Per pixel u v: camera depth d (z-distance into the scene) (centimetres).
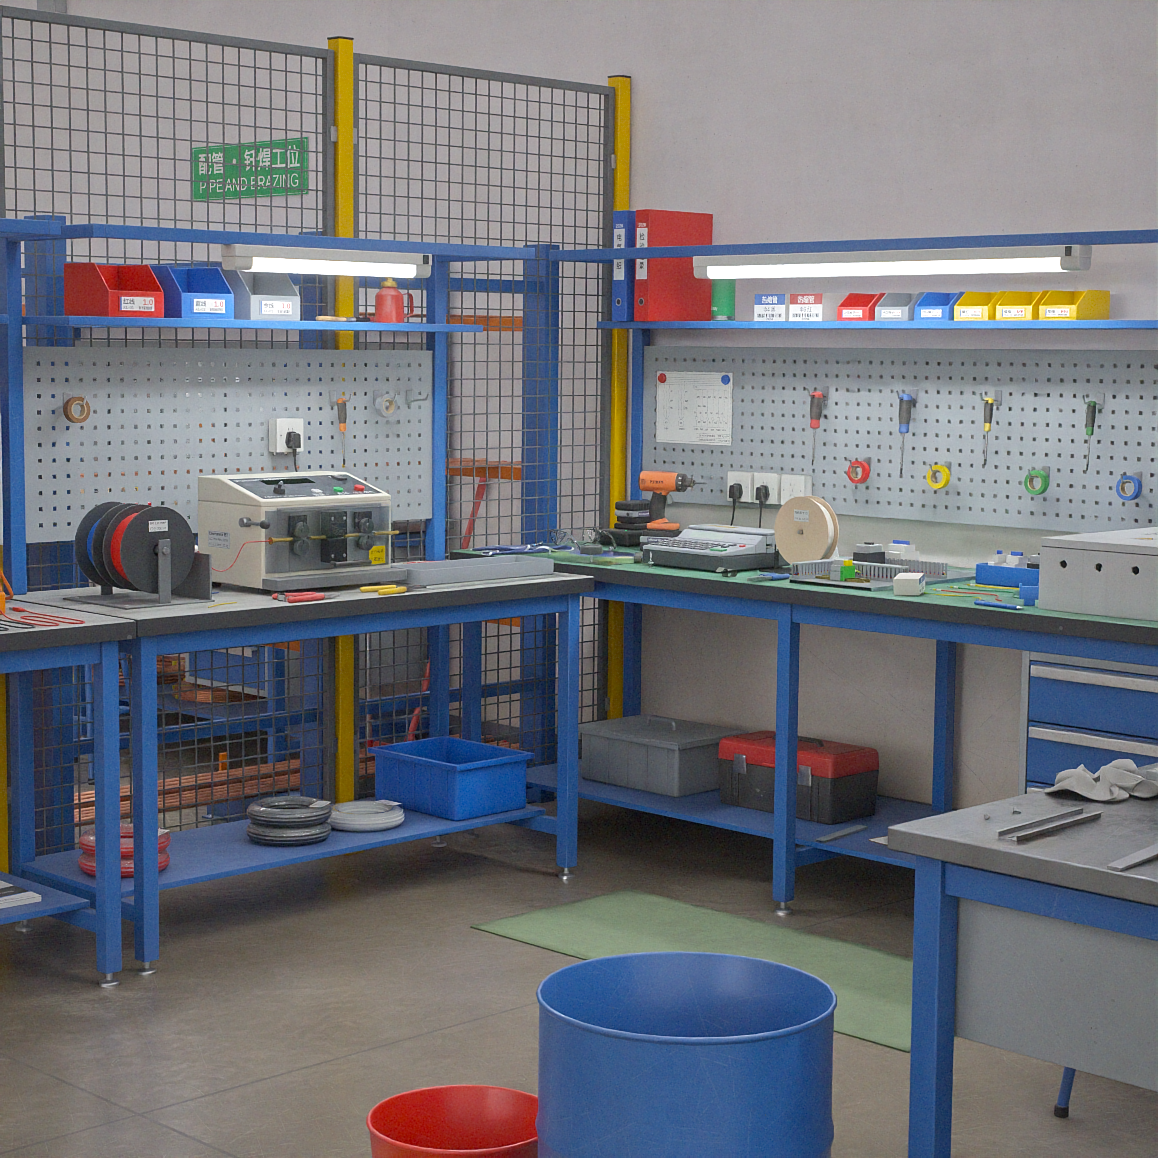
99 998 470.1
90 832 513.6
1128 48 545.6
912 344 597.4
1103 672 476.9
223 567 532.9
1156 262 543.9
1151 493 543.0
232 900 553.9
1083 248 510.8
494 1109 326.8
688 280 637.6
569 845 578.9
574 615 573.2
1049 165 563.6
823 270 562.7
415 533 723.6
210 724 586.3
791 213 624.0
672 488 618.6
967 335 584.6
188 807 605.1
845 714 622.2
